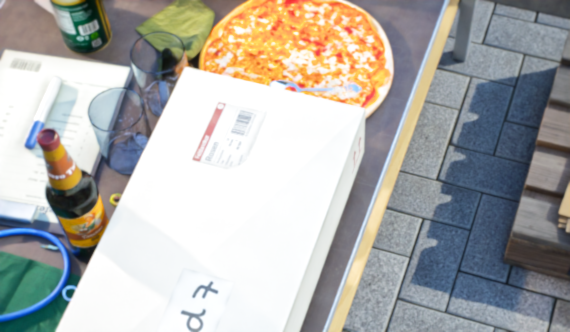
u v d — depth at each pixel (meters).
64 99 1.597
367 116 1.549
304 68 1.598
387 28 1.644
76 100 1.595
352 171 1.441
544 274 2.270
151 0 1.700
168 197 1.347
